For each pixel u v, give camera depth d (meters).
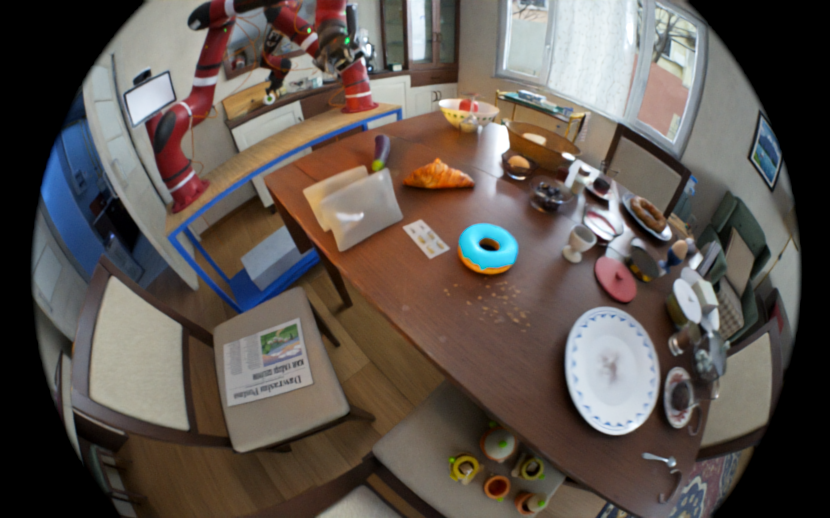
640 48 0.592
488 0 1.131
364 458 0.448
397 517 0.242
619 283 0.335
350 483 0.269
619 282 0.336
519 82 1.701
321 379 0.525
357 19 0.633
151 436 0.171
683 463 0.107
